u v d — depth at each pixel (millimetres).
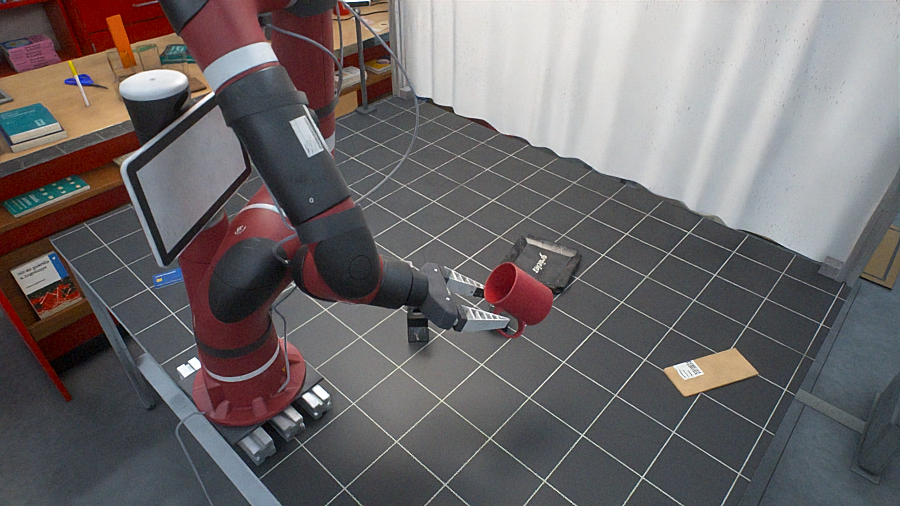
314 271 779
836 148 1331
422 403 1126
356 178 1774
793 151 1407
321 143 718
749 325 1297
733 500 976
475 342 1251
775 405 1128
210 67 669
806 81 1312
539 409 1117
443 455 1039
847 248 1428
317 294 837
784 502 1750
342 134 1999
